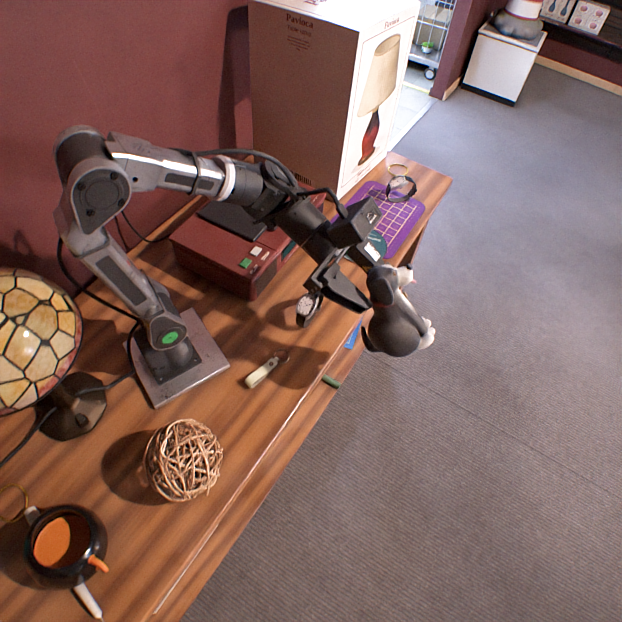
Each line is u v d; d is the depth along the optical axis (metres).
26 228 0.672
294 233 0.580
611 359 1.689
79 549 0.544
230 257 0.795
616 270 2.013
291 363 0.765
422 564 1.214
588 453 1.438
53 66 0.575
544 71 3.462
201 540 0.583
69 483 0.614
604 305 1.868
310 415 1.296
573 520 1.296
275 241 0.825
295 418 1.288
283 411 0.710
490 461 1.415
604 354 1.703
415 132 2.639
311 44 0.770
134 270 0.536
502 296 1.864
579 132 2.840
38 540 0.533
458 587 1.175
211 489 0.627
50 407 0.661
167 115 0.829
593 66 3.309
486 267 1.965
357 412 1.508
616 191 2.432
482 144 2.616
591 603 1.145
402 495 1.339
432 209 1.040
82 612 0.513
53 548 0.534
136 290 0.544
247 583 1.164
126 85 0.706
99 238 0.451
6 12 0.482
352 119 0.860
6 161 0.585
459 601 1.152
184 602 0.974
